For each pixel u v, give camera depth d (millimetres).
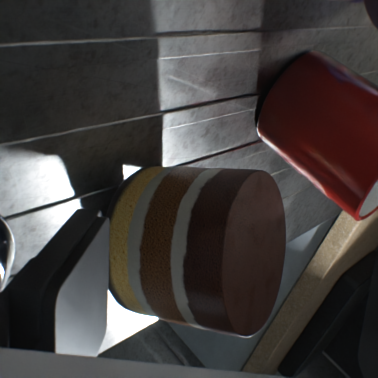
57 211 271
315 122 332
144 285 261
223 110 327
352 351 1305
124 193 276
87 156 262
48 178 252
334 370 1478
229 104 328
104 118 254
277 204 293
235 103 332
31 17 191
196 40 265
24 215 254
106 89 242
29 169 239
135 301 273
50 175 251
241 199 250
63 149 245
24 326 81
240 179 254
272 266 291
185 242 245
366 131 316
